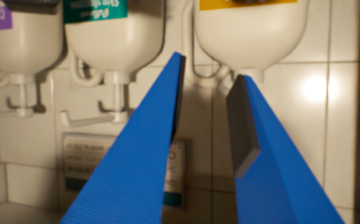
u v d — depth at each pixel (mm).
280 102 493
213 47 387
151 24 452
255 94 73
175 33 550
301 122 484
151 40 459
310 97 476
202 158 554
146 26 439
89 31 445
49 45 550
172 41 554
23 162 727
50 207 708
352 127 458
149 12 443
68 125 388
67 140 650
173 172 562
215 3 368
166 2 551
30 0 286
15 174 742
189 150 562
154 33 465
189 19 433
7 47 511
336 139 468
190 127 557
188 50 437
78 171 647
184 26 435
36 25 519
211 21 375
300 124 485
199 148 554
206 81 432
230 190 540
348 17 446
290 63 483
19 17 497
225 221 549
